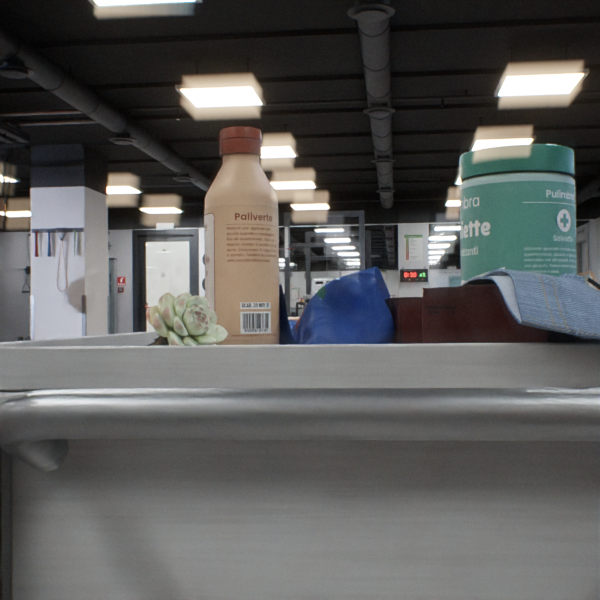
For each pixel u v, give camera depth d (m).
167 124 8.838
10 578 0.472
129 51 6.385
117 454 0.453
